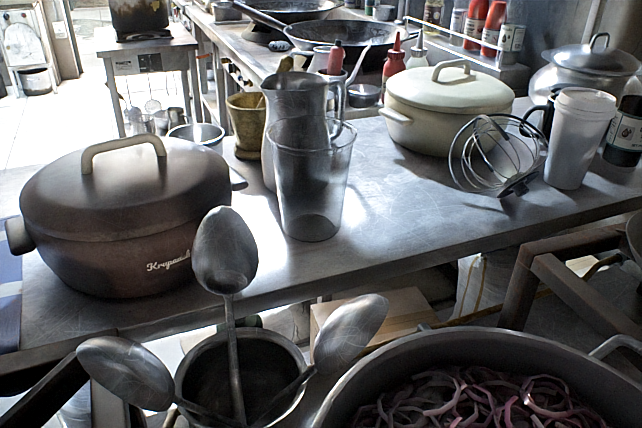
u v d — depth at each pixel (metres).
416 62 1.748
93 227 0.486
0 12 3.365
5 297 0.545
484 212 0.734
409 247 0.652
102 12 6.931
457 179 0.824
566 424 0.380
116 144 0.553
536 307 0.680
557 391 0.412
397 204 0.748
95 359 0.288
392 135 0.947
